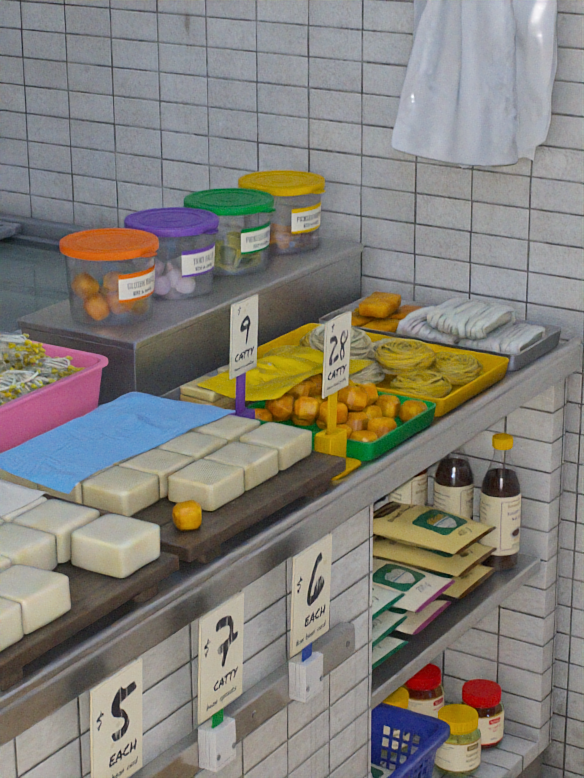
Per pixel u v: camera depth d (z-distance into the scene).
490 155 2.770
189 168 3.194
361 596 2.437
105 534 2.011
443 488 2.912
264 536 2.163
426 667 3.093
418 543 2.787
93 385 2.485
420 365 2.649
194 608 2.060
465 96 2.766
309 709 2.370
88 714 1.958
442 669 3.127
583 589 3.004
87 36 3.233
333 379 2.338
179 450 2.269
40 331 2.629
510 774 2.981
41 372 2.461
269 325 2.831
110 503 2.153
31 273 3.376
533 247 2.879
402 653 2.651
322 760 2.424
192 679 2.120
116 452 2.258
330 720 2.424
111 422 2.359
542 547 2.952
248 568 2.143
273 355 2.676
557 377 2.813
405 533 2.804
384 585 2.700
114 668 1.948
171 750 2.094
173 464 2.224
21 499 2.100
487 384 2.666
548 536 2.943
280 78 3.042
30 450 2.264
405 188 2.973
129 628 1.962
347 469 2.371
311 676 2.262
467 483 2.913
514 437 2.923
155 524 2.039
